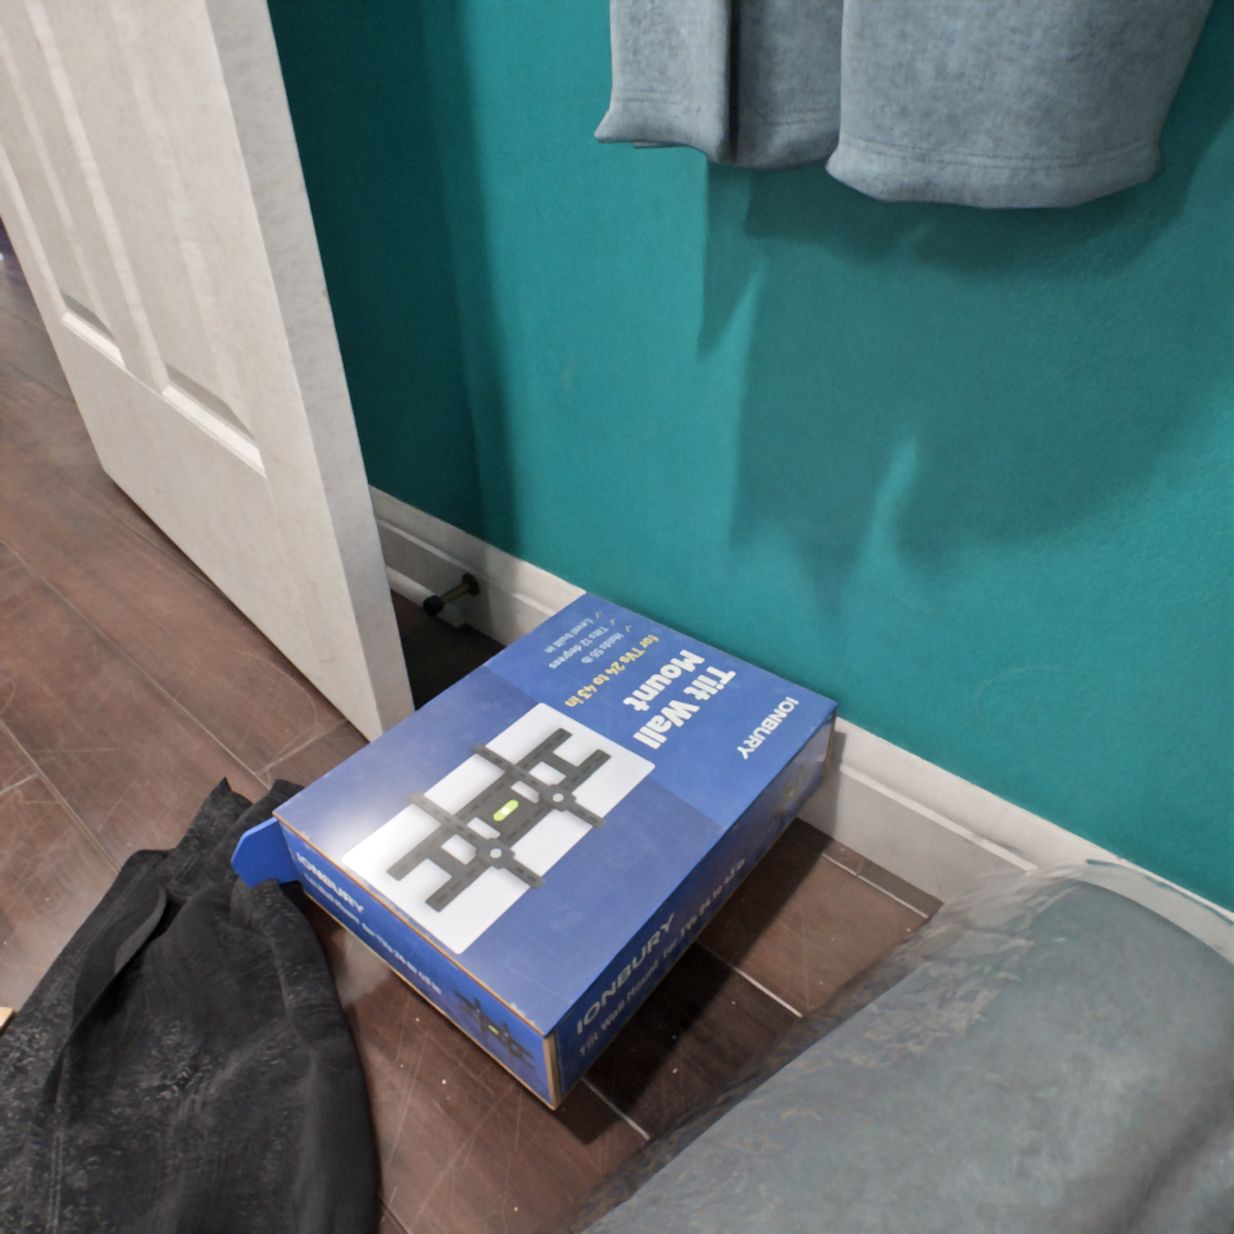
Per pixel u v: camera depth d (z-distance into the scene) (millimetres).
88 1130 525
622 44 393
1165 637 469
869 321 501
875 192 364
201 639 952
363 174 750
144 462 1036
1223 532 427
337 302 868
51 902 681
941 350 480
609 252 607
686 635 738
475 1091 555
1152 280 400
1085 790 545
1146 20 290
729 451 615
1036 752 557
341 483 626
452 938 480
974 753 590
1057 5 292
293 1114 542
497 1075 563
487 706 633
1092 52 298
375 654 714
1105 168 332
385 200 746
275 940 566
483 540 886
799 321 531
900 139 350
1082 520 471
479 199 669
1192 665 466
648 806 552
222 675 901
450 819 549
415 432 880
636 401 654
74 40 625
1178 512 437
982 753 586
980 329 461
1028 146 330
